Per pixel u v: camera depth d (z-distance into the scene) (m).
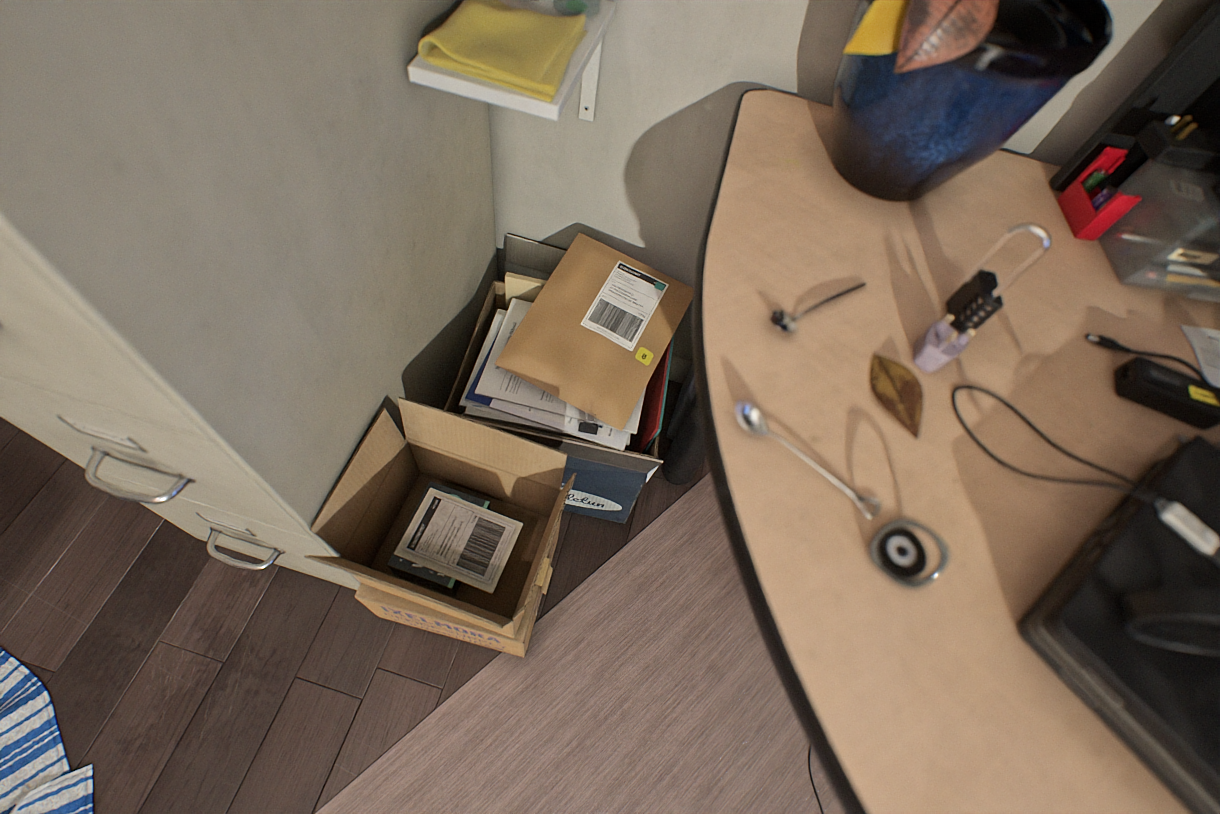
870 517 0.473
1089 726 0.410
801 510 0.472
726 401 0.520
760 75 0.803
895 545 0.459
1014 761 0.393
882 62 0.561
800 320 0.580
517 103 0.649
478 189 0.998
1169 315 0.643
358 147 0.611
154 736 0.954
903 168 0.627
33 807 0.886
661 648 1.107
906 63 0.506
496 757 0.988
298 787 0.939
